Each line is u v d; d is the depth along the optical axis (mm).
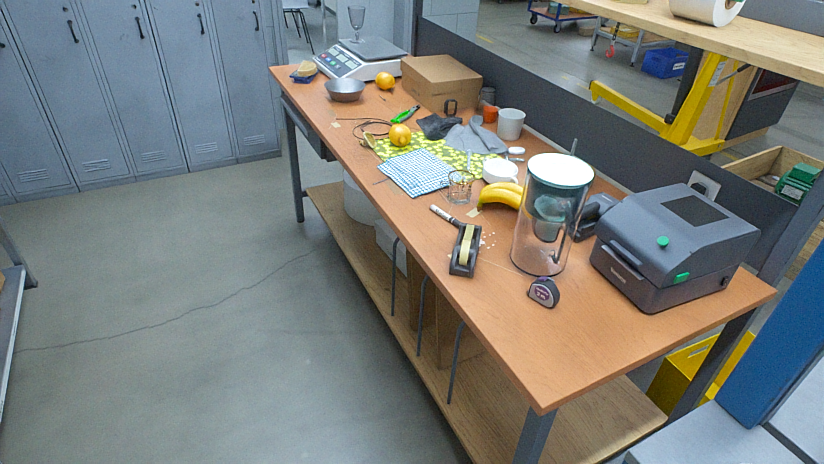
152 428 1732
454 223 1312
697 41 975
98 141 2788
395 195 1432
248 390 1876
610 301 1116
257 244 2595
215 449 1682
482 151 1679
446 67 2024
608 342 1015
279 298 2281
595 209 1308
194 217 2760
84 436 1696
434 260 1200
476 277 1157
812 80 821
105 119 2744
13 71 2439
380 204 1389
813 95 5050
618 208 1139
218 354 2004
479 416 1592
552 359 971
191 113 2943
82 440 1684
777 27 1064
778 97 3812
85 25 2473
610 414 1625
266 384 1901
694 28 1017
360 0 3904
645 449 848
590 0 1205
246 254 2524
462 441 1521
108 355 1972
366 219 2396
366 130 1779
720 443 866
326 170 3270
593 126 1595
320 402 1850
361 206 2364
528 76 1815
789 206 1132
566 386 921
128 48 2612
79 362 1938
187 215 2772
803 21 1033
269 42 3365
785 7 1056
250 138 3202
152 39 2641
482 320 1046
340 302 2281
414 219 1338
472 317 1052
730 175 1236
